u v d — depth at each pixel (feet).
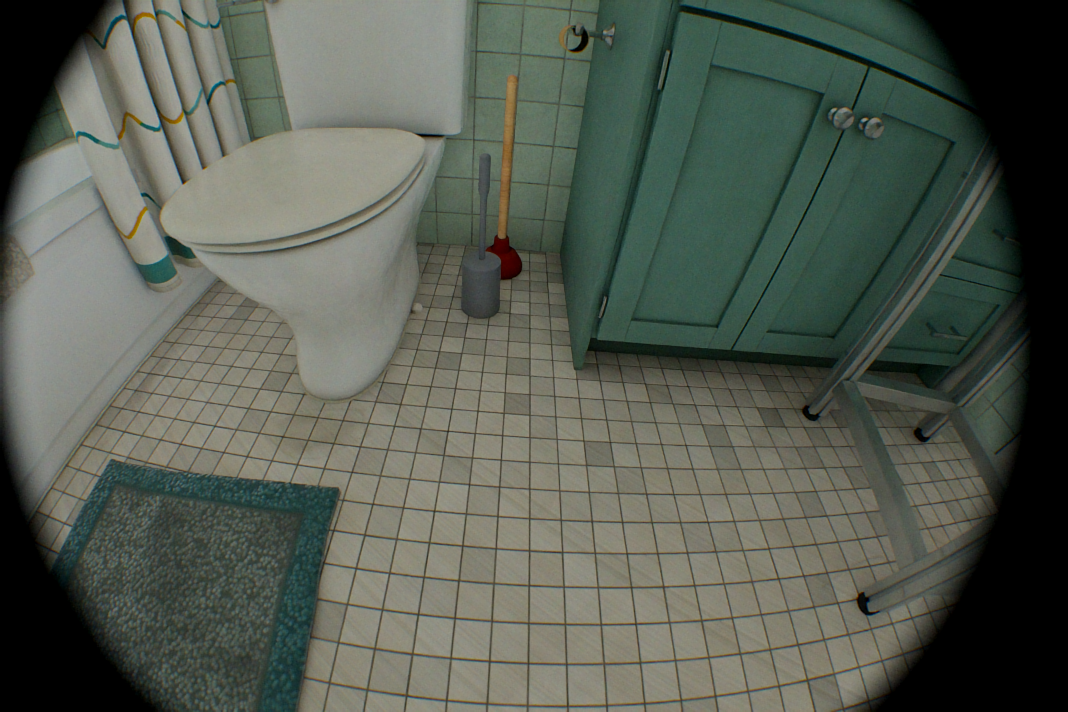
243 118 3.037
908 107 1.414
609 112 2.178
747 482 2.184
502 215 3.370
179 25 2.053
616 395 2.659
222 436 2.161
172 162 2.277
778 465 2.278
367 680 1.362
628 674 1.441
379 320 2.505
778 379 2.872
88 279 1.973
